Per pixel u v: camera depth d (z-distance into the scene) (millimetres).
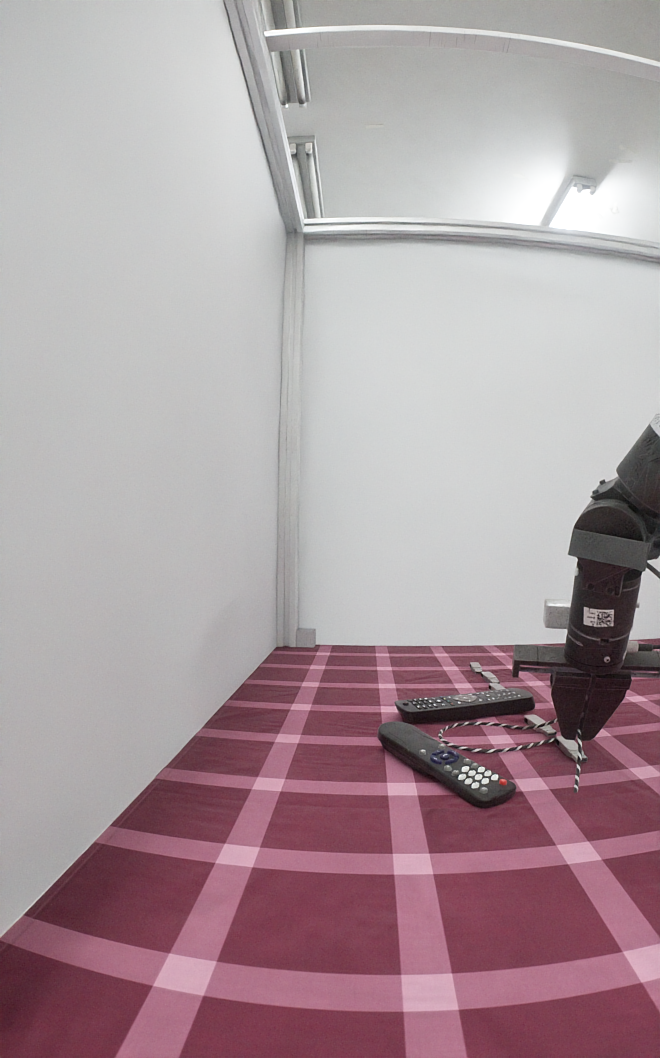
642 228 2011
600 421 1084
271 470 1010
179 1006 166
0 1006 140
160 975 185
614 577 358
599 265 1096
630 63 541
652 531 344
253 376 829
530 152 1643
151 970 188
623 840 294
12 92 184
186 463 523
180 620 507
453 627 1092
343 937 225
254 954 209
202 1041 147
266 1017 165
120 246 341
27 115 202
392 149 1717
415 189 1975
